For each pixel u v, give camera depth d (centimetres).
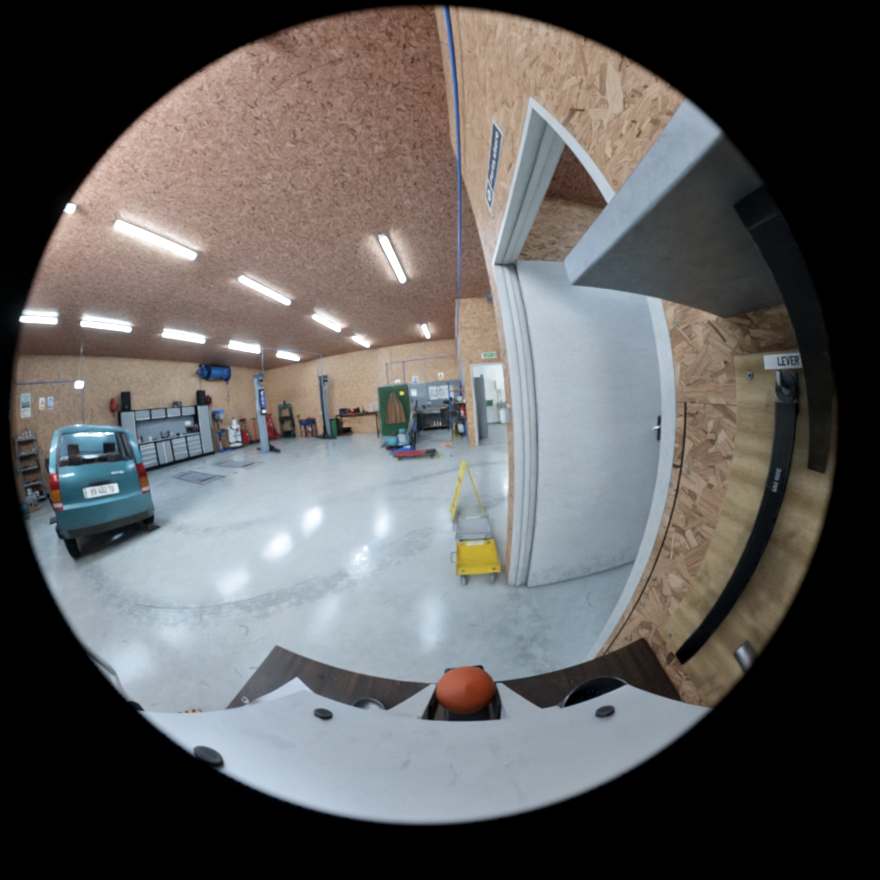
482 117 40.8
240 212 145.7
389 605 115.4
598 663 13.7
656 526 20.7
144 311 206.7
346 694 15.0
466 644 81.0
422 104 69.1
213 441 714.9
